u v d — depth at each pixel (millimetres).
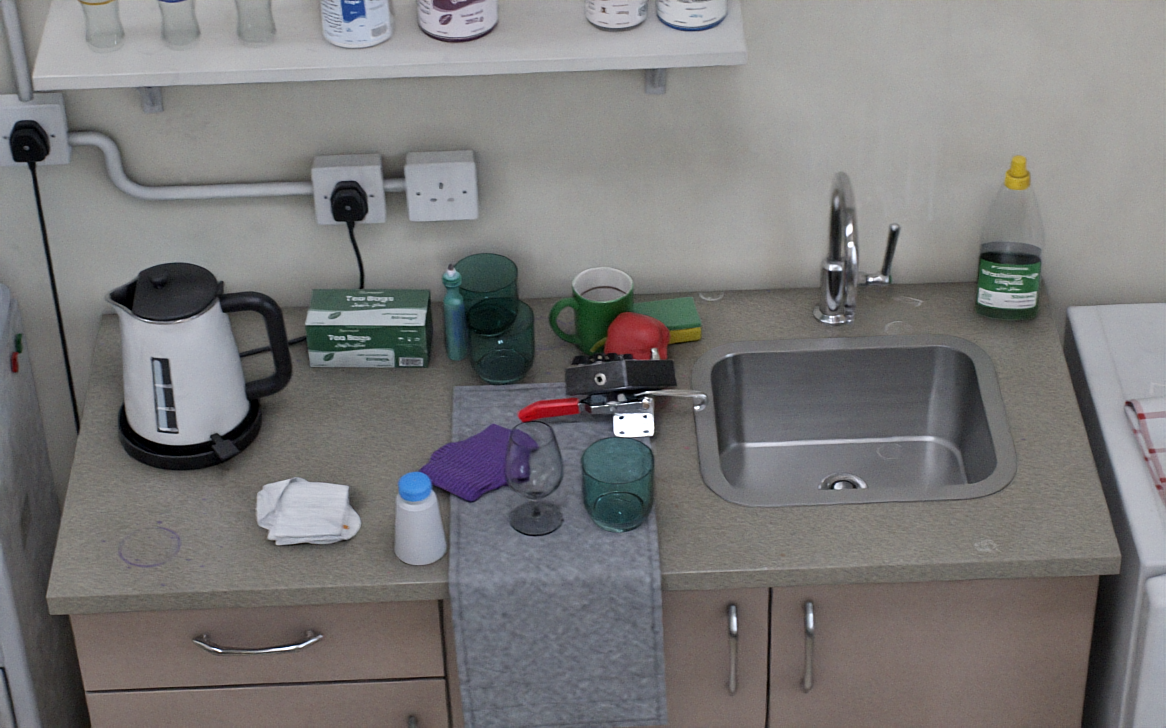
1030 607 3226
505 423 3346
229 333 3269
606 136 3410
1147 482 3243
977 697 3319
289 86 3351
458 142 3410
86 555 3175
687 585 3134
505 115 3387
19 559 3428
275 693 3282
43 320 3569
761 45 3332
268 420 3371
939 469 3487
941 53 3347
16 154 3332
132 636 3216
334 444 3329
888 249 3446
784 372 3471
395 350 3433
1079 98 3394
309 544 3179
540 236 3505
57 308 3493
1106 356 3444
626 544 3157
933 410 3512
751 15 3305
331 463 3299
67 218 3468
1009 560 3123
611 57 3103
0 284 3457
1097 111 3407
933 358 3464
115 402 3409
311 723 3317
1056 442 3293
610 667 3202
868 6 3302
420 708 3305
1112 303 3599
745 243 3521
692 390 3313
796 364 3464
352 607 3196
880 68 3358
